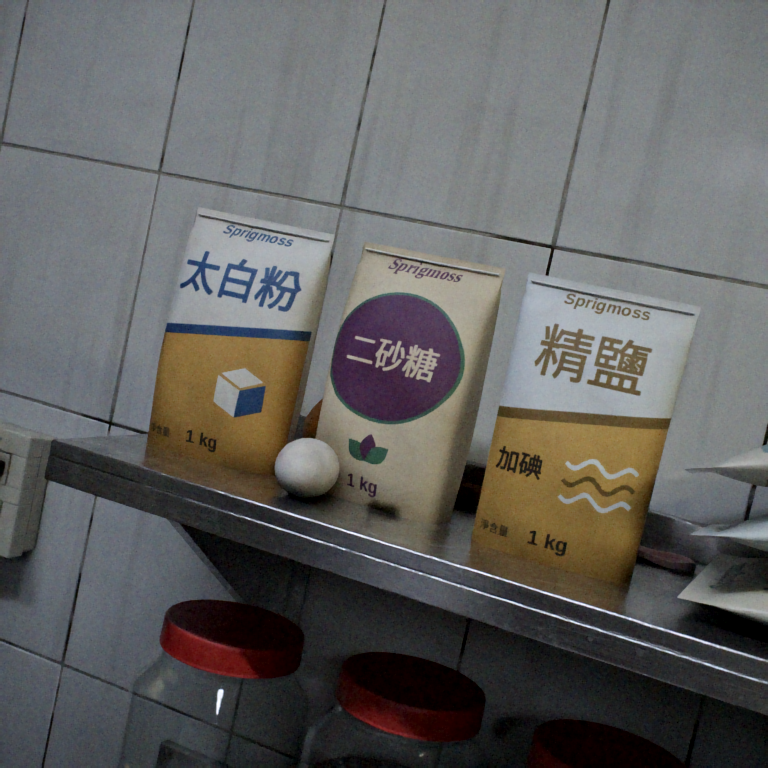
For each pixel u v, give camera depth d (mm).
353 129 969
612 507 692
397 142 953
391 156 955
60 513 1084
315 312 817
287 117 994
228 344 802
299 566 979
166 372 817
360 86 967
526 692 904
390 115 956
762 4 841
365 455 768
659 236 868
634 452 690
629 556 702
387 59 957
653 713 866
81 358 1076
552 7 903
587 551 701
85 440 790
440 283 773
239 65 1013
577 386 705
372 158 962
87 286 1074
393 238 953
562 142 898
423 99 944
